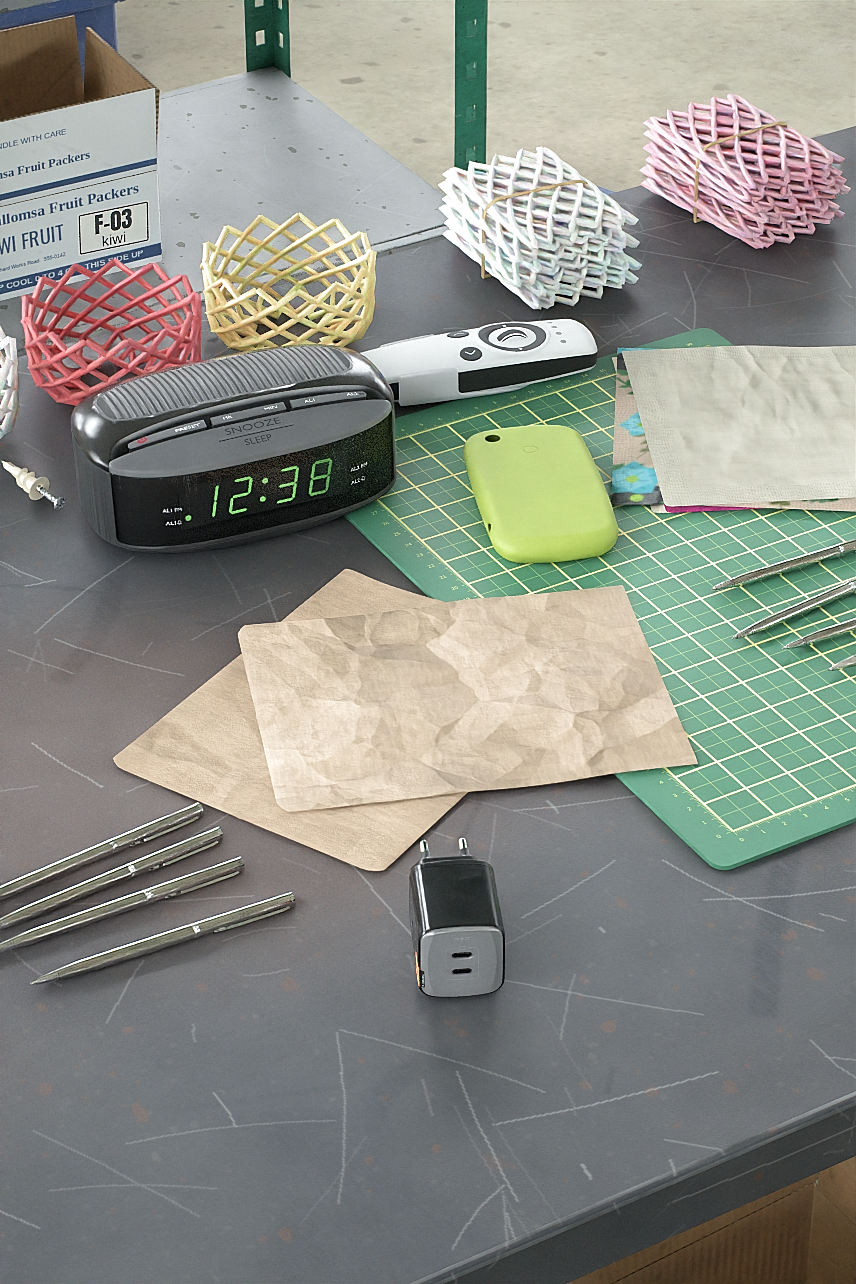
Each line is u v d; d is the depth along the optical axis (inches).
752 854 61.19
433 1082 56.11
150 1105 55.65
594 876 60.82
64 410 75.24
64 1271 52.40
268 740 64.24
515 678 65.87
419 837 61.83
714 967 58.63
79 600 68.64
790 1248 86.69
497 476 71.19
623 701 65.23
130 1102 55.71
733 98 84.41
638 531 70.62
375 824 62.07
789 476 72.18
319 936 59.39
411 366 74.85
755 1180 55.40
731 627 67.52
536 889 60.51
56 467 73.13
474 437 72.68
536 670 66.06
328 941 59.27
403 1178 54.15
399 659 66.61
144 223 137.87
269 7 154.29
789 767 63.46
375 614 67.94
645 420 74.23
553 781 63.12
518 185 80.32
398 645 67.02
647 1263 83.21
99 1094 55.88
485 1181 54.08
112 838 61.40
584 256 79.07
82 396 74.12
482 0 136.04
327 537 70.66
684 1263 84.17
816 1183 85.93
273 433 69.36
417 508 71.44
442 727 64.63
